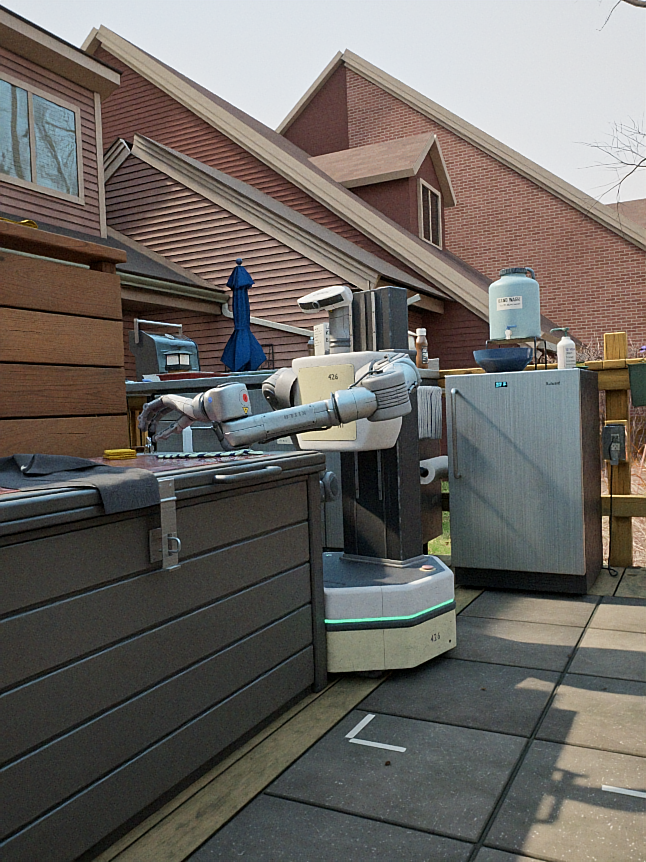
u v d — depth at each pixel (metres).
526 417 2.736
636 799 1.357
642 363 2.895
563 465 2.684
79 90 9.693
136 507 1.264
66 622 1.179
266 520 1.721
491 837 1.256
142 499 1.282
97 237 9.842
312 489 1.909
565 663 2.070
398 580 2.039
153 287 8.961
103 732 1.246
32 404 1.962
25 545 1.111
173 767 1.406
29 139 8.946
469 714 1.756
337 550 3.106
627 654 2.123
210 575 1.523
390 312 2.193
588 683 1.917
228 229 10.291
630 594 2.762
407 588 1.975
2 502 1.062
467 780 1.449
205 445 3.367
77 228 9.614
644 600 2.676
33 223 1.972
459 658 2.146
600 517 3.105
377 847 1.241
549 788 1.407
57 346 2.044
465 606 2.693
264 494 1.716
